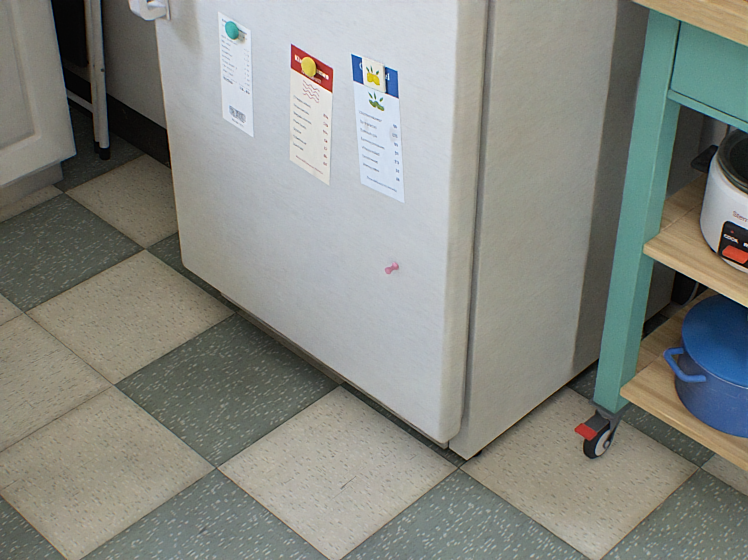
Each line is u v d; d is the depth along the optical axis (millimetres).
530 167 1969
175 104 2292
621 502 2220
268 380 2457
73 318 2597
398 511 2201
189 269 2534
